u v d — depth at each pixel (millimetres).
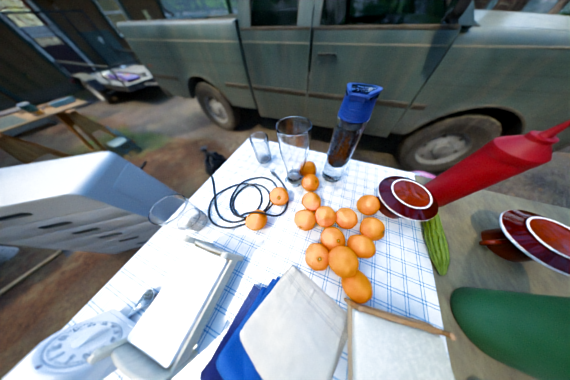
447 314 243
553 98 927
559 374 145
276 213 372
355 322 203
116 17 4568
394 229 336
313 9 1033
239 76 1605
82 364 171
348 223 303
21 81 3434
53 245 934
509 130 1238
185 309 210
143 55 1870
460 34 882
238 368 193
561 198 1493
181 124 2745
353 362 184
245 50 1375
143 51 1821
